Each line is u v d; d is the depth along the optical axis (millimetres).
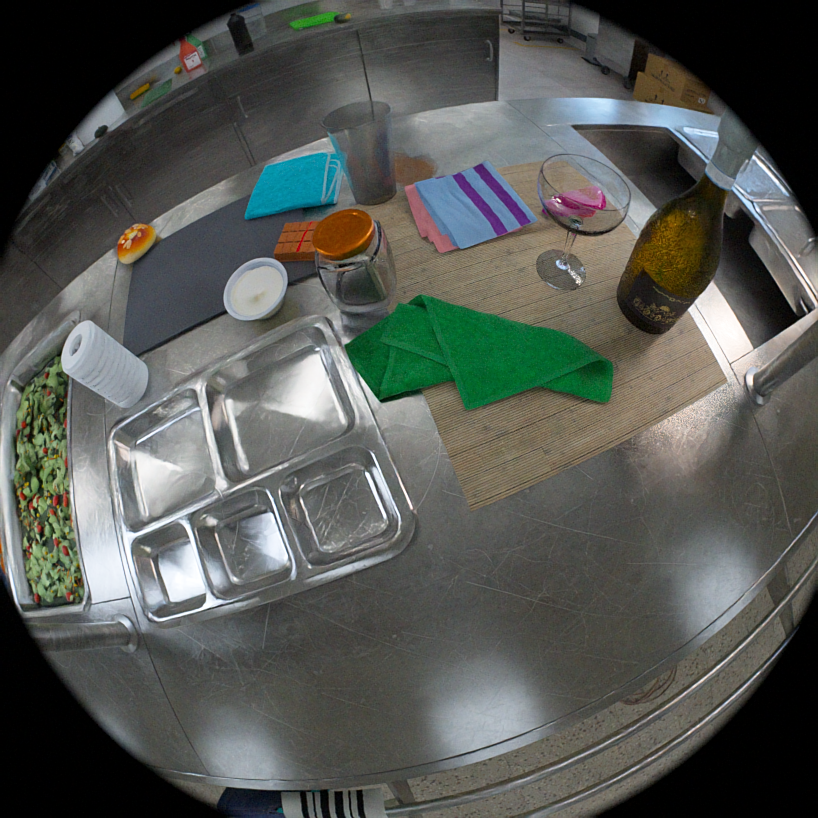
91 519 395
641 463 364
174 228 548
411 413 403
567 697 296
